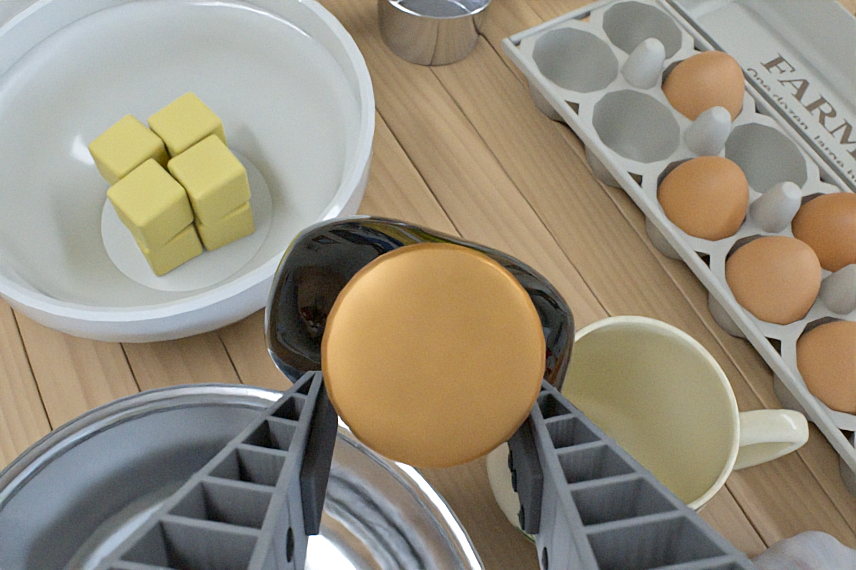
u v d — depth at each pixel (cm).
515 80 39.8
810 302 29.9
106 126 33.5
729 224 31.5
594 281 34.4
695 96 34.6
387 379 9.7
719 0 44.3
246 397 23.1
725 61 33.8
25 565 23.2
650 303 34.2
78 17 30.7
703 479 24.9
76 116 32.6
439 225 35.1
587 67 38.8
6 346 30.4
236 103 34.7
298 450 10.0
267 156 34.5
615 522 8.2
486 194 36.2
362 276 9.7
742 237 32.3
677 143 34.8
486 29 41.5
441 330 9.7
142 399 22.6
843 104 41.4
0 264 25.4
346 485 26.5
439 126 37.9
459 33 37.6
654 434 29.6
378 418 9.7
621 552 8.3
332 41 30.0
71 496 23.9
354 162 26.3
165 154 30.1
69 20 30.4
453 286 9.7
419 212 35.4
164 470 26.5
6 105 29.1
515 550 28.5
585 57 38.6
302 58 31.8
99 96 33.1
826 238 31.4
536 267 34.5
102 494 25.3
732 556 7.5
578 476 10.1
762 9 44.4
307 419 11.0
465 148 37.4
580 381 30.5
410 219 35.1
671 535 8.4
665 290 34.6
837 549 25.4
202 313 23.7
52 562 24.6
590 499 9.1
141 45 32.8
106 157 28.9
